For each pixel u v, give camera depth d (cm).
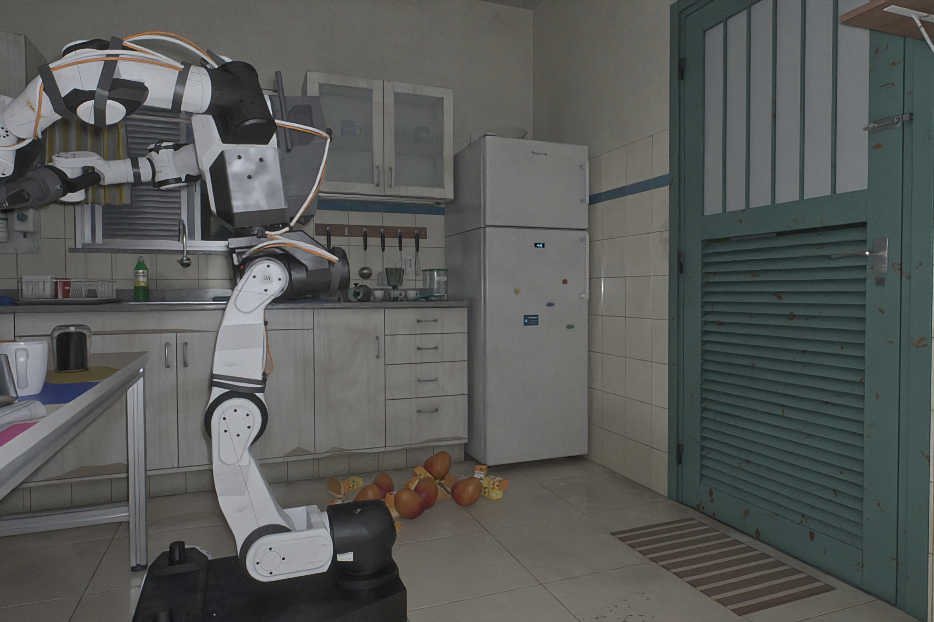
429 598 178.1
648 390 275.5
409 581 188.6
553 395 311.0
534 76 379.3
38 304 248.8
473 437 315.4
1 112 108.2
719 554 206.1
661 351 266.6
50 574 194.1
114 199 289.2
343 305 286.5
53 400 110.1
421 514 245.1
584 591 181.9
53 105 103.1
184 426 265.2
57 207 289.6
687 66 249.5
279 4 324.8
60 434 108.9
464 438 313.8
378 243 347.1
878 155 175.1
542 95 369.5
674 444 258.4
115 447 255.7
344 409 290.7
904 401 169.0
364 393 294.1
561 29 346.7
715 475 238.7
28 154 116.4
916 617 165.8
